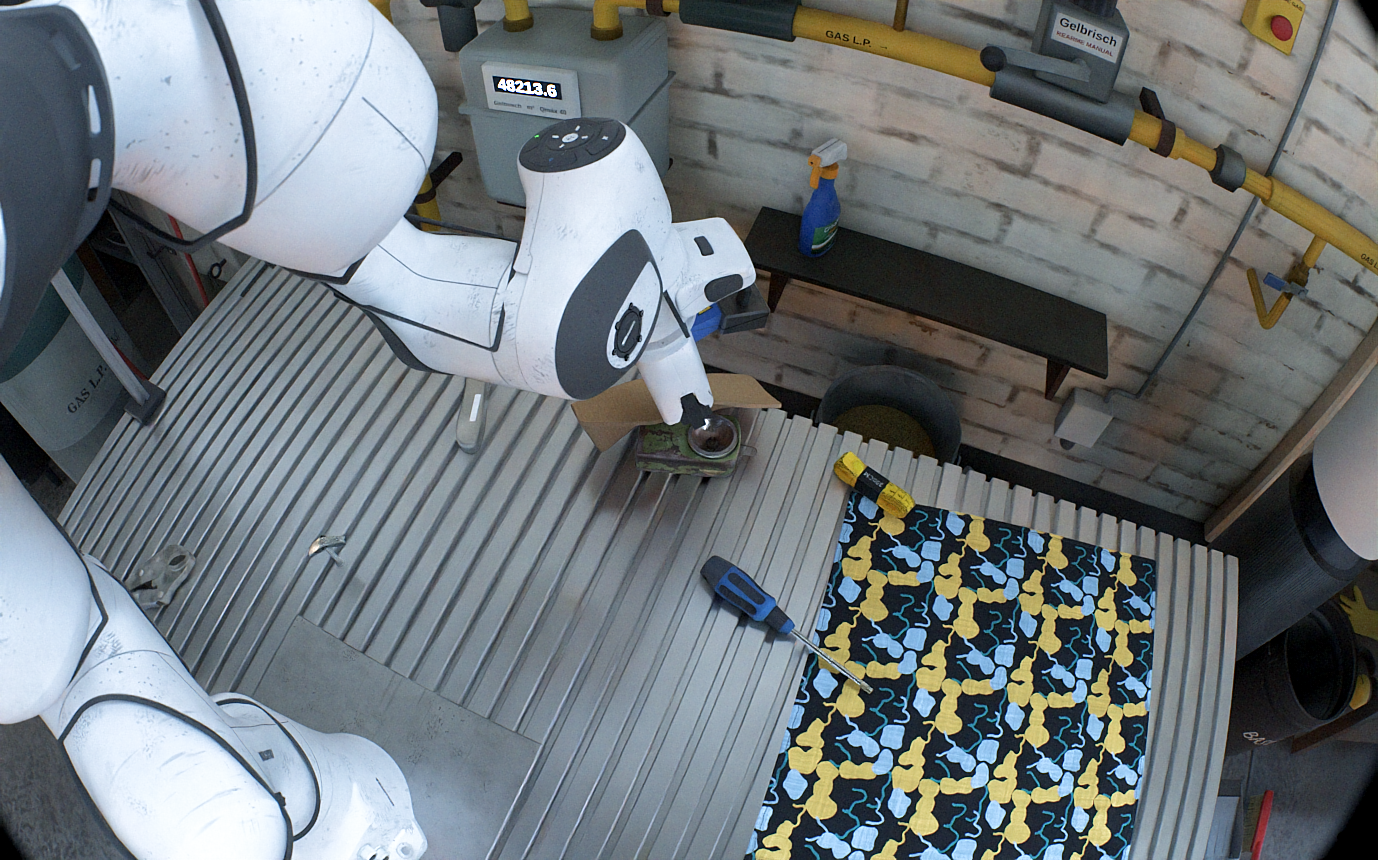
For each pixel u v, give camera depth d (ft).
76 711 0.766
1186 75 2.596
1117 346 4.122
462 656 2.220
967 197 3.841
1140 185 3.216
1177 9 2.363
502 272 1.415
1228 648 2.083
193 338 3.095
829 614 2.301
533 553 2.445
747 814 1.919
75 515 2.457
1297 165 2.548
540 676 2.190
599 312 1.378
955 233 4.070
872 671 2.177
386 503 2.553
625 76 3.246
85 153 0.410
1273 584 2.613
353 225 0.800
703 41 3.698
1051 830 1.788
